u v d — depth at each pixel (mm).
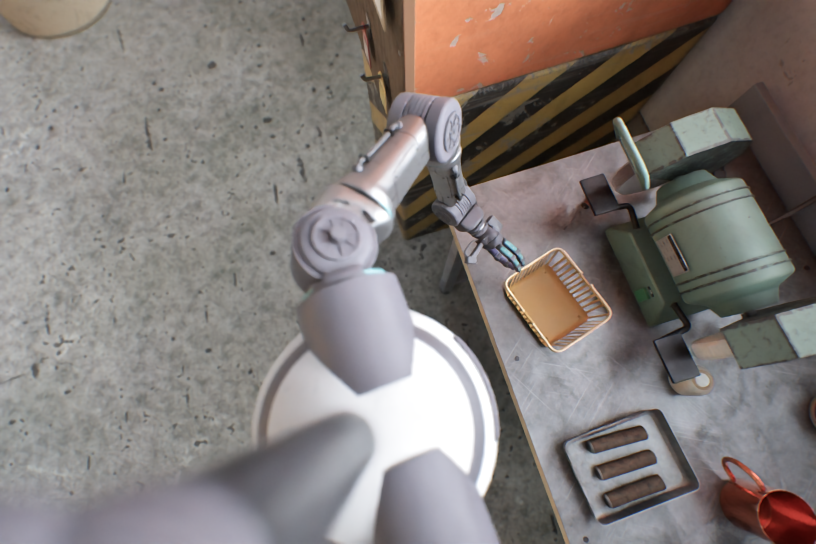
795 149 902
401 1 568
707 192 729
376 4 655
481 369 455
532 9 818
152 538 78
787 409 855
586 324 873
